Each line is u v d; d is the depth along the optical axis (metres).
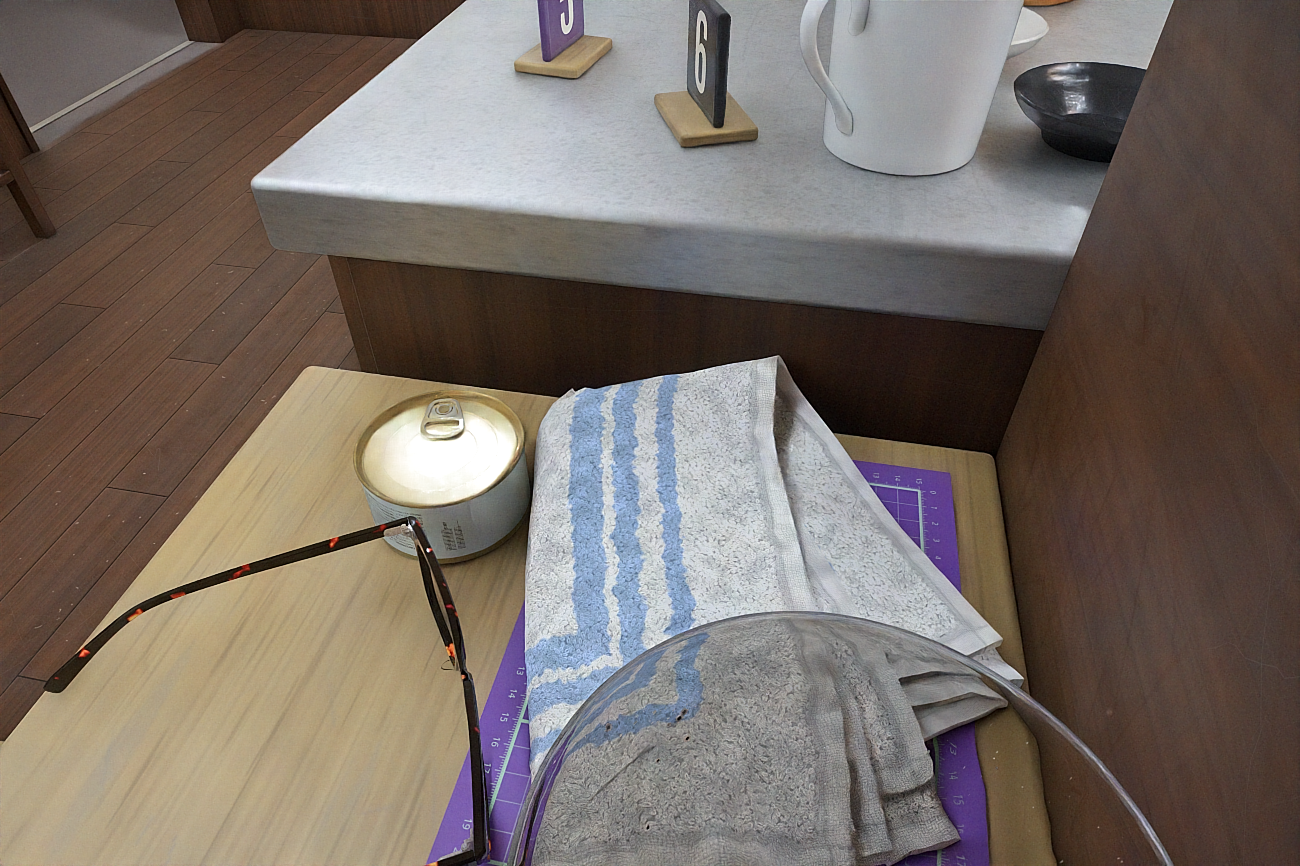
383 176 0.409
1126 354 0.279
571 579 0.333
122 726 0.316
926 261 0.363
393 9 3.099
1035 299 0.364
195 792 0.297
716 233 0.374
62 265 1.979
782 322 0.421
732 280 0.389
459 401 0.395
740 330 0.430
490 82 0.500
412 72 0.513
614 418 0.378
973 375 0.419
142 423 1.560
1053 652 0.308
